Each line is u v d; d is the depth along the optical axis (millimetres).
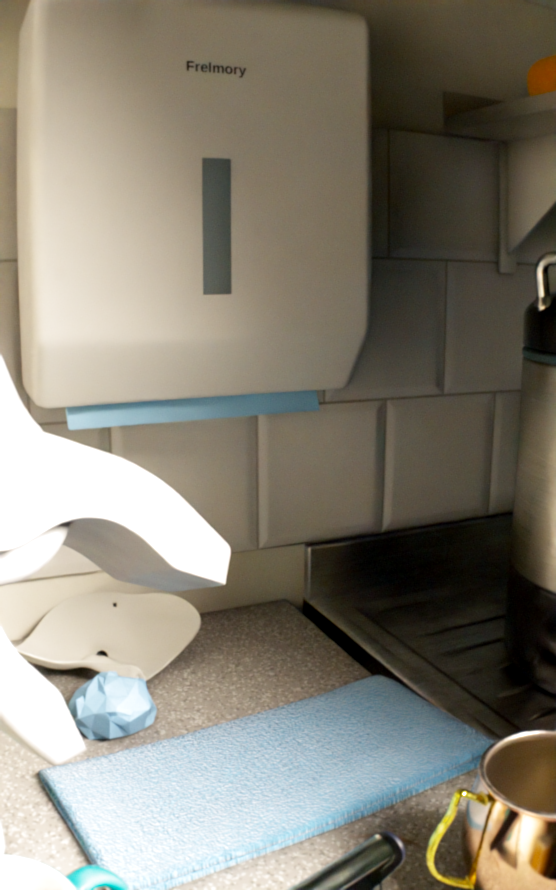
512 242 860
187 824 467
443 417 885
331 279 656
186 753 548
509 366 908
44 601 756
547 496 624
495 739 571
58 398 620
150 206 585
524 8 833
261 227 623
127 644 732
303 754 548
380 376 842
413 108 804
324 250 648
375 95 784
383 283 822
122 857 431
